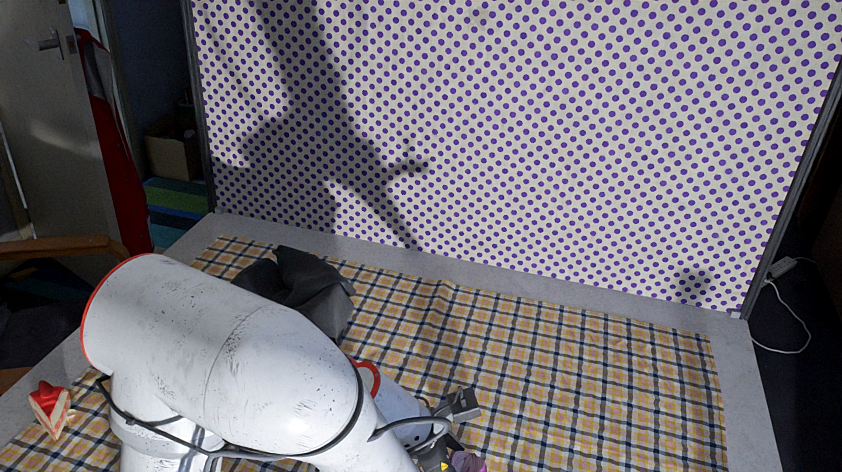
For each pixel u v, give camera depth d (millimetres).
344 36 1455
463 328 1439
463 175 1549
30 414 1171
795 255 3314
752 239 1423
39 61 2225
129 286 525
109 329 514
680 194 1418
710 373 1349
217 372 470
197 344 483
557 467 1128
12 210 2842
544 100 1399
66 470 1073
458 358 1355
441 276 1606
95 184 2351
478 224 1607
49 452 1099
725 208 1405
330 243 1711
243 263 1613
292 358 478
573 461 1140
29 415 1169
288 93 1571
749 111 1288
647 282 1554
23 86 2393
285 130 1628
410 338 1402
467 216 1604
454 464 1059
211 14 1521
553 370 1337
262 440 479
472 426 1199
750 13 1199
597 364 1358
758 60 1236
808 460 2179
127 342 506
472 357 1359
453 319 1464
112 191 2401
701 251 1473
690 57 1269
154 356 494
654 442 1185
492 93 1424
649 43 1278
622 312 1515
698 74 1281
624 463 1141
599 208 1491
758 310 2896
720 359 1389
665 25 1252
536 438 1181
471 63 1403
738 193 1380
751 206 1386
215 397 470
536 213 1545
